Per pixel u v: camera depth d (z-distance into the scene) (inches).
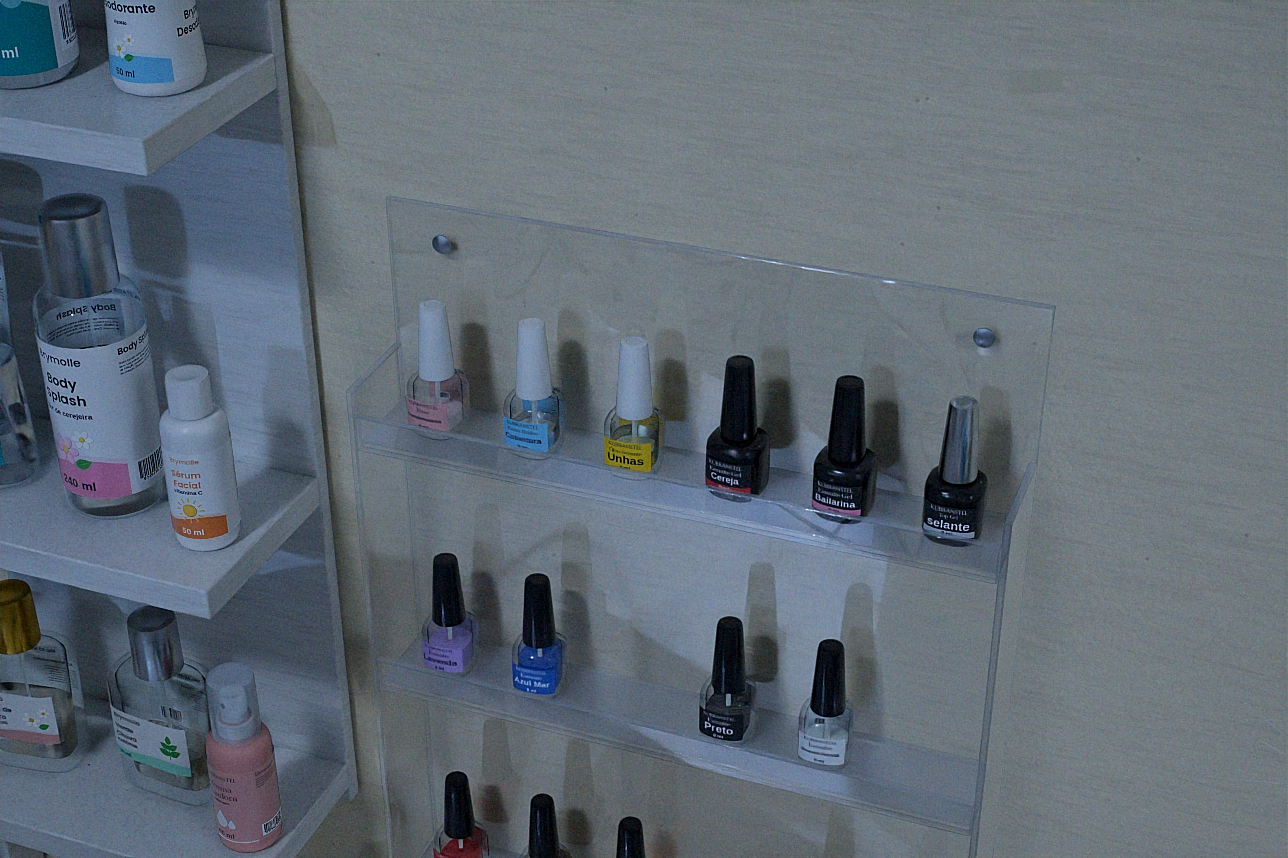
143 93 35.92
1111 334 35.02
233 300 41.28
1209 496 35.86
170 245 41.18
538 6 35.98
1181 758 38.82
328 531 43.73
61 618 48.05
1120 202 33.79
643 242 37.58
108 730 47.91
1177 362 34.83
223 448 39.47
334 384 42.02
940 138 34.41
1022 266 35.01
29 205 42.05
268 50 37.97
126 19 35.28
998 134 33.99
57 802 45.74
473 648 42.93
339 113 38.66
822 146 35.29
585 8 35.66
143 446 40.82
